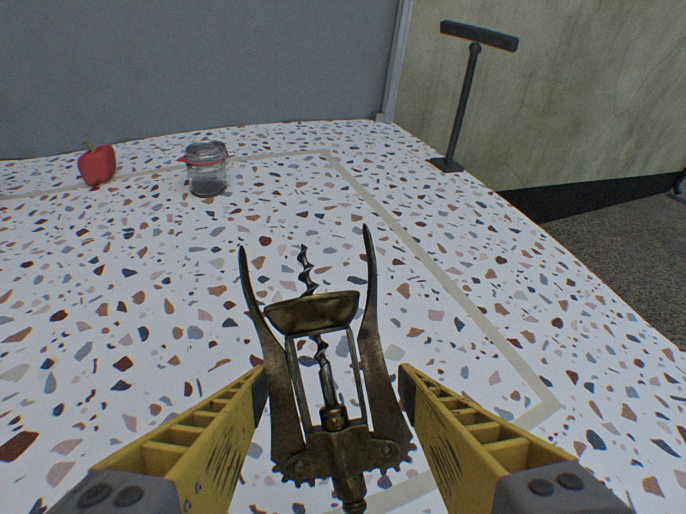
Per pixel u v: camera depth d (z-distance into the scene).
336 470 0.130
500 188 1.712
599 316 0.451
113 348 0.319
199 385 0.310
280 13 0.735
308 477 0.129
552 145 1.707
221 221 0.528
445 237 0.566
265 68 0.811
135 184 0.591
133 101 0.707
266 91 0.851
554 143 1.705
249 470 0.252
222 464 0.078
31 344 0.296
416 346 0.384
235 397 0.104
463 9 1.024
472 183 0.753
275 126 0.893
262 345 0.146
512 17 1.115
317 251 0.498
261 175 0.661
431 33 1.043
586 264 1.838
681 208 3.043
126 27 0.600
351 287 0.448
